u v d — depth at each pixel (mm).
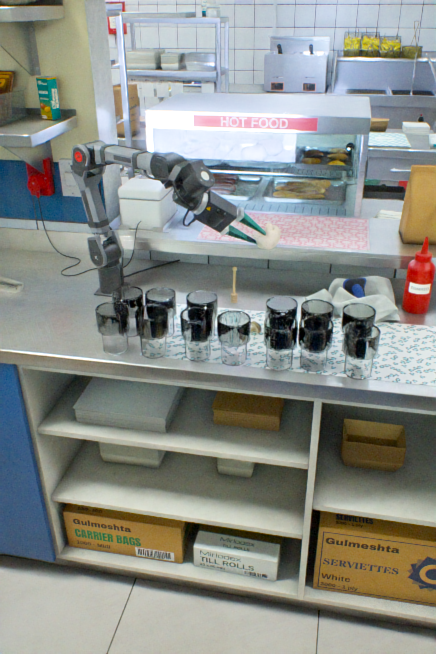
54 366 1492
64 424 1683
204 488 1821
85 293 1786
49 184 1926
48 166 1909
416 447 1802
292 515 1724
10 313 1674
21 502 1782
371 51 5415
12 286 1791
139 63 3832
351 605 1742
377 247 1796
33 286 1831
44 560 1897
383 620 1819
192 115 2009
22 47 1710
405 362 1439
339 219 2022
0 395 1588
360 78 5990
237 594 1897
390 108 5600
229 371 1410
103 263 1703
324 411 1960
